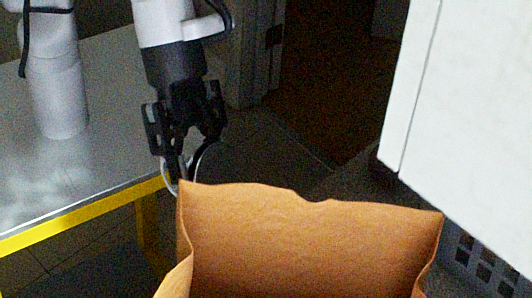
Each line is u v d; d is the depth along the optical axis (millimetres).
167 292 709
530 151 440
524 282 1037
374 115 2699
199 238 824
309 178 2490
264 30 2495
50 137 1425
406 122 503
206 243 827
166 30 945
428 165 505
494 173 466
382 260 820
